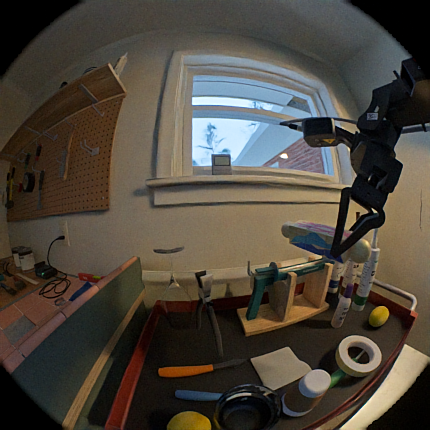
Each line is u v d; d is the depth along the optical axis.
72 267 0.430
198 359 0.226
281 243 0.503
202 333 0.317
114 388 0.121
